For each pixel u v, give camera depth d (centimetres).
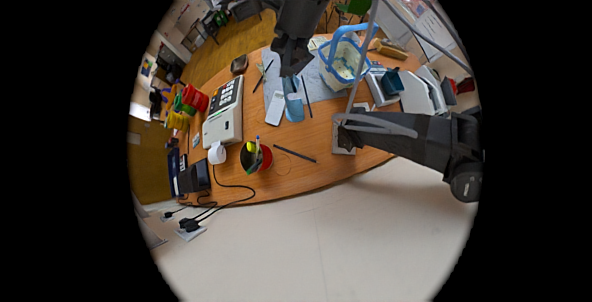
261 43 128.1
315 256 10.8
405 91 31.6
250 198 34.6
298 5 6.6
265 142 36.7
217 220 23.9
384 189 20.4
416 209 8.8
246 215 28.4
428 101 19.9
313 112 37.5
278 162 36.2
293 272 8.6
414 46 81.5
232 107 31.0
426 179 12.3
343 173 35.9
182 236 8.5
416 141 8.2
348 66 37.4
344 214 18.7
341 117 13.1
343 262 8.5
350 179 39.1
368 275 5.4
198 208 34.9
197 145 36.6
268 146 36.6
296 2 6.3
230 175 35.7
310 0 6.0
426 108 21.8
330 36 41.1
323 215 21.1
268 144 36.6
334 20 134.3
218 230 18.0
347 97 38.1
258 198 35.1
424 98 21.6
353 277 6.0
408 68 41.1
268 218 25.2
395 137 11.8
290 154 36.4
